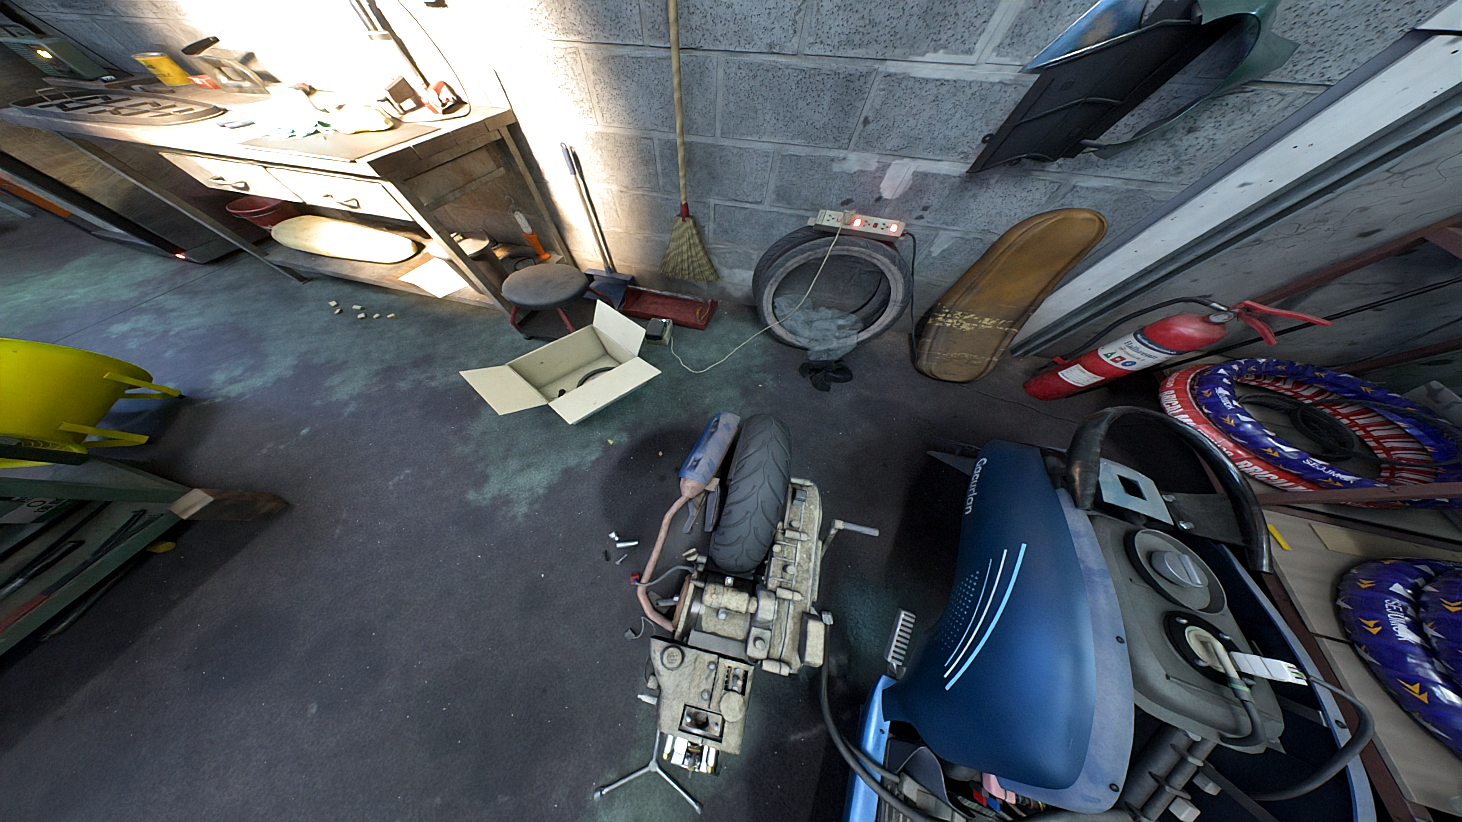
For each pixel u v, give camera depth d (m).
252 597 0.876
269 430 1.180
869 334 1.268
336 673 0.785
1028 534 0.564
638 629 0.840
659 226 1.318
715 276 1.450
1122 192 0.831
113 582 0.882
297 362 1.374
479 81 0.991
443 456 1.123
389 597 0.878
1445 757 0.553
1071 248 0.937
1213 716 0.404
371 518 0.999
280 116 0.873
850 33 0.709
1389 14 0.533
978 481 0.733
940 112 0.786
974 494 0.714
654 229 1.339
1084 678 0.420
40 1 1.142
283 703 0.753
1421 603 0.613
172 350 1.411
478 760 0.702
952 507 1.030
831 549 0.955
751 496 0.588
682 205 1.166
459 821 0.653
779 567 0.616
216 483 1.062
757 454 0.632
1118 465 0.655
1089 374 1.097
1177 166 0.762
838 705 0.757
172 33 1.120
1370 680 0.612
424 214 0.956
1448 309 0.875
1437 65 0.556
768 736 0.726
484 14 0.847
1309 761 0.435
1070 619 0.459
